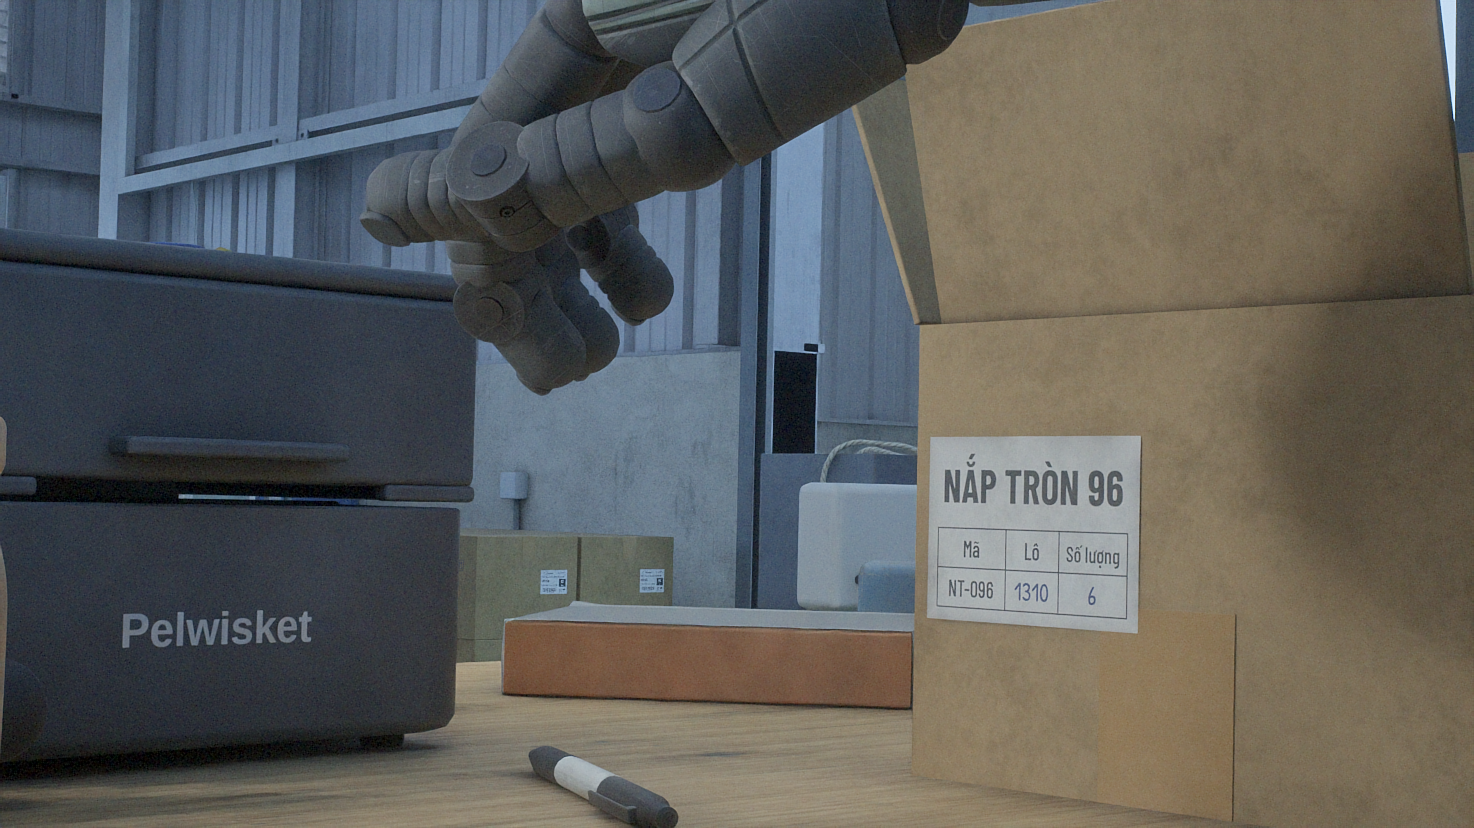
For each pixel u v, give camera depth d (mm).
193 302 694
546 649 964
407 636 748
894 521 2738
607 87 549
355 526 734
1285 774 617
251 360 708
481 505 8384
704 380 7428
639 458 7674
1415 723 589
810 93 464
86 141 16999
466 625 6665
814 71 461
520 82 493
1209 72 629
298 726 718
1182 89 637
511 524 8232
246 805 618
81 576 666
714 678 953
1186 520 645
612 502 7778
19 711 597
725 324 7498
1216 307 644
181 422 690
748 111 464
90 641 668
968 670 703
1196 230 644
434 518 756
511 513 8235
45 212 16772
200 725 693
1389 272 602
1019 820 622
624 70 547
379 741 762
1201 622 639
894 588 1159
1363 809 599
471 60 8860
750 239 7164
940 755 710
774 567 3455
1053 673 678
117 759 714
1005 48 680
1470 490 580
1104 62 655
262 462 710
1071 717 672
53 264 666
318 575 724
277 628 713
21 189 16680
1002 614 693
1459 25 5264
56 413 662
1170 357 652
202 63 10595
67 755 666
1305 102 609
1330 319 613
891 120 761
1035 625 684
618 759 743
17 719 597
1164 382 653
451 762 725
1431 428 589
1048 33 667
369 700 737
